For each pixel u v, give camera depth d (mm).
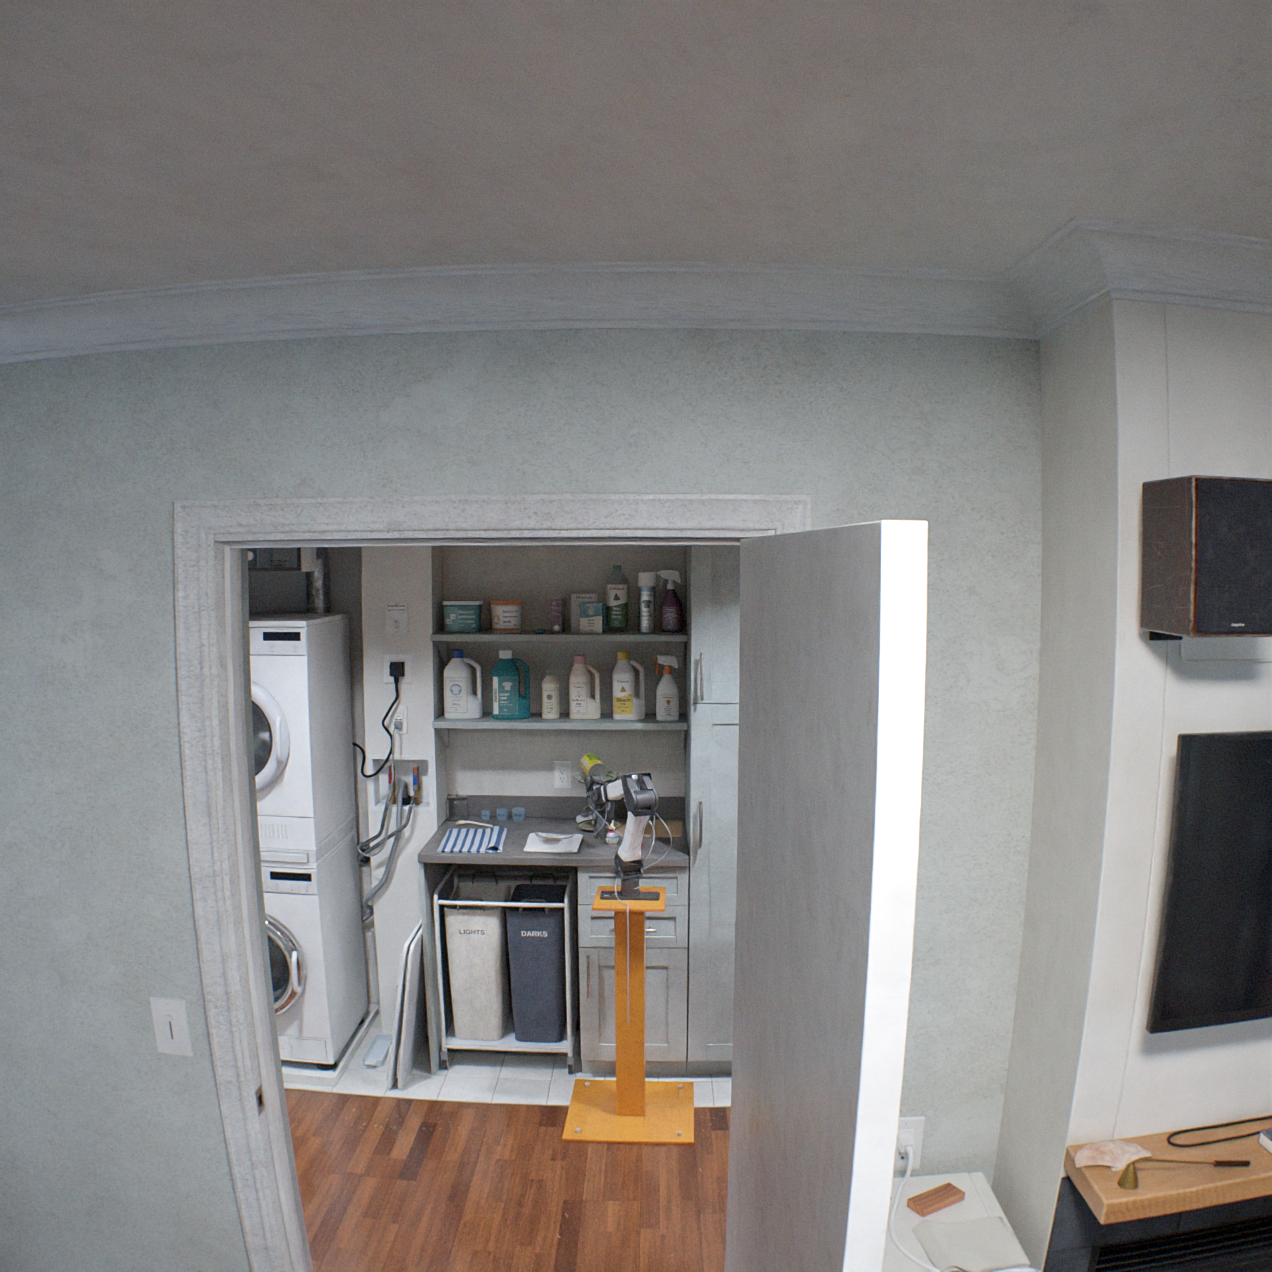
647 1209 2950
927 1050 1718
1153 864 1386
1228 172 1024
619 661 4119
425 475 1658
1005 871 1694
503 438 1653
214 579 1673
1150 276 1314
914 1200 1576
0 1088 1747
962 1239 1468
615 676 4100
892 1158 792
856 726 838
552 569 4265
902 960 780
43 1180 1761
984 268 1525
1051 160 1059
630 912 3473
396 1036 3662
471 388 1648
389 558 4046
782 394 1645
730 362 1642
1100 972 1397
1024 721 1677
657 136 1050
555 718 4129
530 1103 3628
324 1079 3668
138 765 1696
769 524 1647
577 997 4262
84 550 1671
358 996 4172
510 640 4013
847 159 1103
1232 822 1273
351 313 1625
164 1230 1763
